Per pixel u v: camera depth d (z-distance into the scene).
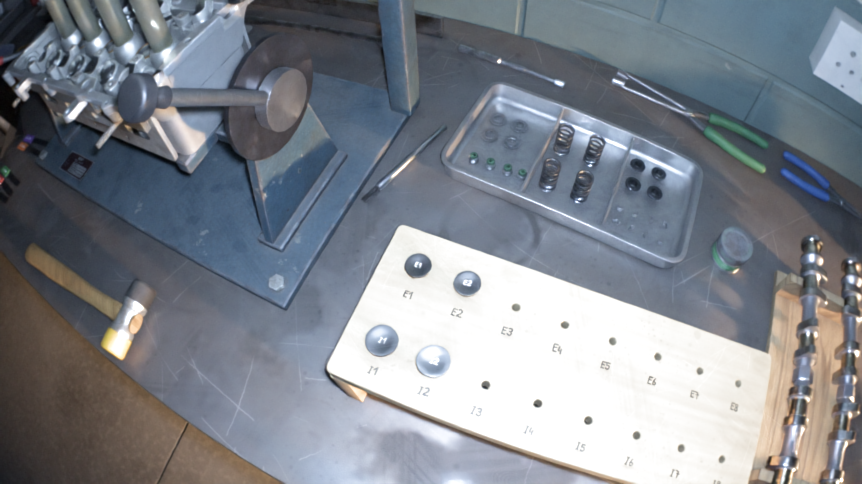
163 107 0.287
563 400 0.377
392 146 0.628
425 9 0.778
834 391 0.440
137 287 0.498
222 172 0.601
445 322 0.412
